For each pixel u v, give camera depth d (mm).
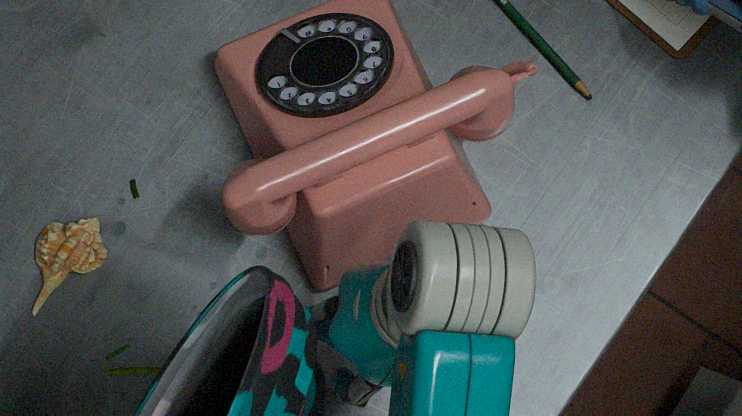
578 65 1359
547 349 1304
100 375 1302
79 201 1336
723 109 1349
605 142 1343
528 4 1372
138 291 1318
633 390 2199
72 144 1347
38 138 1349
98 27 1371
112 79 1360
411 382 995
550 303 1312
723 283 2232
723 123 1346
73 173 1341
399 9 1372
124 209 1334
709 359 2208
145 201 1335
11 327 1312
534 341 1305
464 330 999
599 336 1306
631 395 2198
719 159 1339
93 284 1320
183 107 1354
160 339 1309
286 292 935
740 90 1353
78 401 1298
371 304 1083
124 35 1369
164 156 1344
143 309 1314
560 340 1305
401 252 1016
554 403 1294
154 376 1302
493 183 1336
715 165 1338
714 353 2210
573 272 1318
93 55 1365
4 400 1298
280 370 935
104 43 1367
